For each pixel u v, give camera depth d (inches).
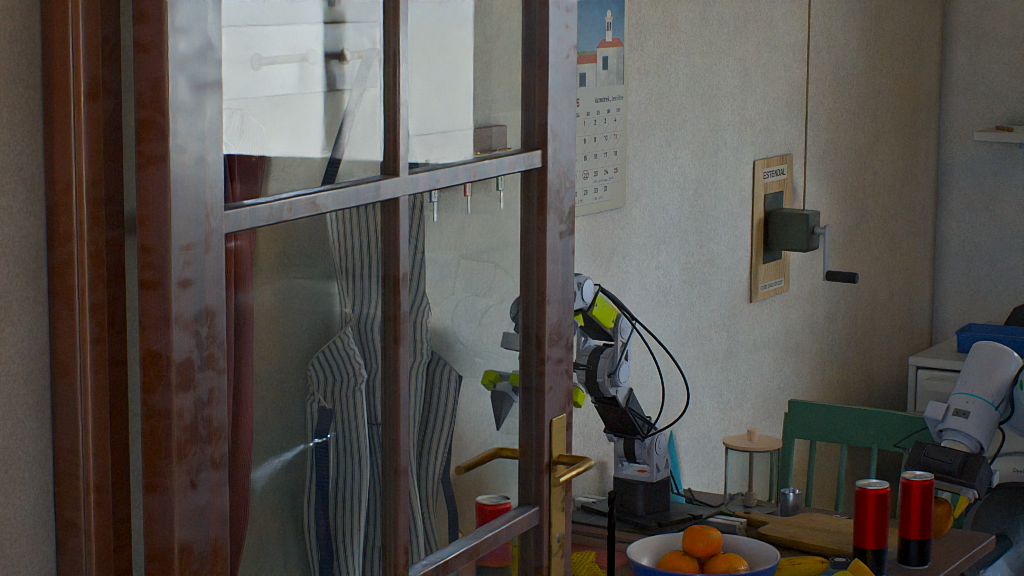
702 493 156.12
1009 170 207.98
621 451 141.35
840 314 192.21
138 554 83.26
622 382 135.90
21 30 75.16
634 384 157.64
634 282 156.19
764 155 174.50
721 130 166.91
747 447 148.55
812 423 164.25
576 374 136.93
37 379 77.45
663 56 157.08
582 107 146.50
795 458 185.96
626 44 151.37
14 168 75.47
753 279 174.31
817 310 187.36
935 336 214.26
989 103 208.12
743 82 169.70
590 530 141.61
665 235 159.95
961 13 208.37
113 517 79.38
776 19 174.25
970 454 144.27
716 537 127.13
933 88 208.51
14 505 76.96
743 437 151.59
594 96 147.87
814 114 182.92
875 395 201.85
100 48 75.83
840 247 190.79
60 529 78.65
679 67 159.54
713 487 171.50
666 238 160.14
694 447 167.69
